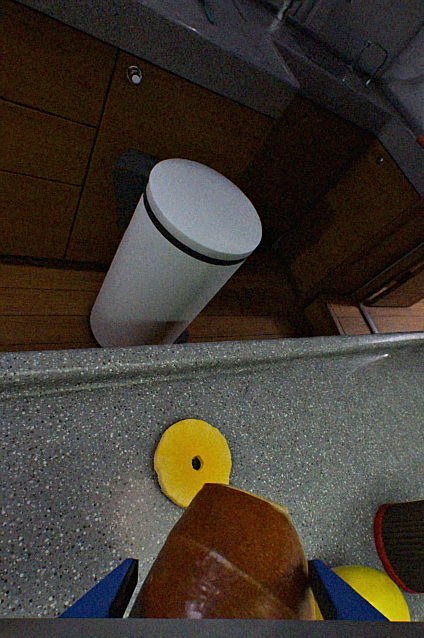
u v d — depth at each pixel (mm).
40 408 263
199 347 342
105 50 779
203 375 354
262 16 1351
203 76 875
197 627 75
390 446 444
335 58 1700
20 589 208
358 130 1574
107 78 829
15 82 783
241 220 949
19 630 75
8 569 210
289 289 2124
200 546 137
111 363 288
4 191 1010
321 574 132
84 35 745
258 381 388
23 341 1180
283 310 1989
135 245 936
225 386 361
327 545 326
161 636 73
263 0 1449
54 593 215
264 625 76
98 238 1291
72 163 995
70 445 261
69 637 73
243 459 328
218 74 881
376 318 2096
